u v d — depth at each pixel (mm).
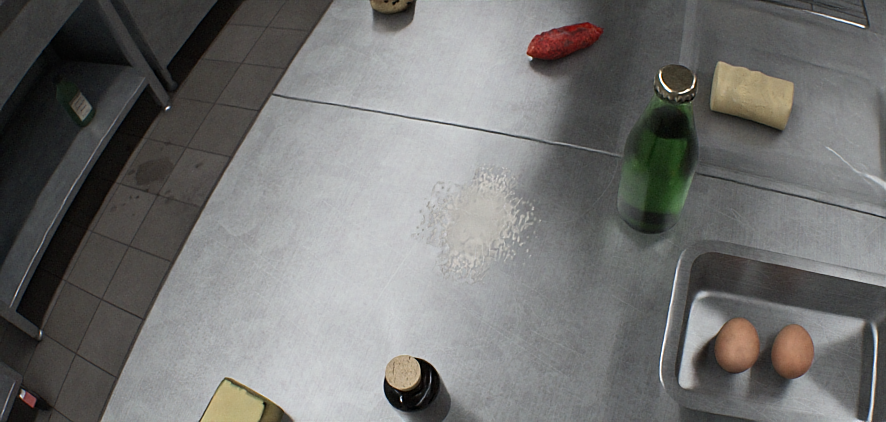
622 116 725
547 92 758
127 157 2044
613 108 733
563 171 693
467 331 607
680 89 477
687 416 533
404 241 670
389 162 730
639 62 769
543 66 782
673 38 786
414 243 668
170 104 2136
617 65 770
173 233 1835
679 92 477
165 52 2020
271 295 654
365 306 635
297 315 638
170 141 2051
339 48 849
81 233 1889
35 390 1583
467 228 669
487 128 739
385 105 779
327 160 743
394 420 567
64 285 1783
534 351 588
